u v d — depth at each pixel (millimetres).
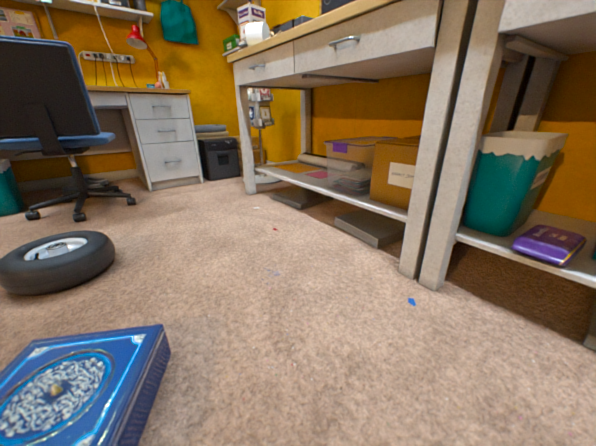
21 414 450
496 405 542
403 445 479
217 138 2293
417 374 604
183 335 719
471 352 657
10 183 1598
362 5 799
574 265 662
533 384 582
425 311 790
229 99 2793
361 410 534
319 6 1701
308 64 1062
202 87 2600
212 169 2280
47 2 1785
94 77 2108
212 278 961
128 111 1833
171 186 2131
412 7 698
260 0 2204
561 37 642
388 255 1094
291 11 1943
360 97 1636
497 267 1002
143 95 1809
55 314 805
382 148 1049
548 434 495
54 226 1430
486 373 606
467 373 606
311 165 1908
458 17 638
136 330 609
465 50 675
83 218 1473
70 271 882
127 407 459
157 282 945
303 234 1291
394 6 735
